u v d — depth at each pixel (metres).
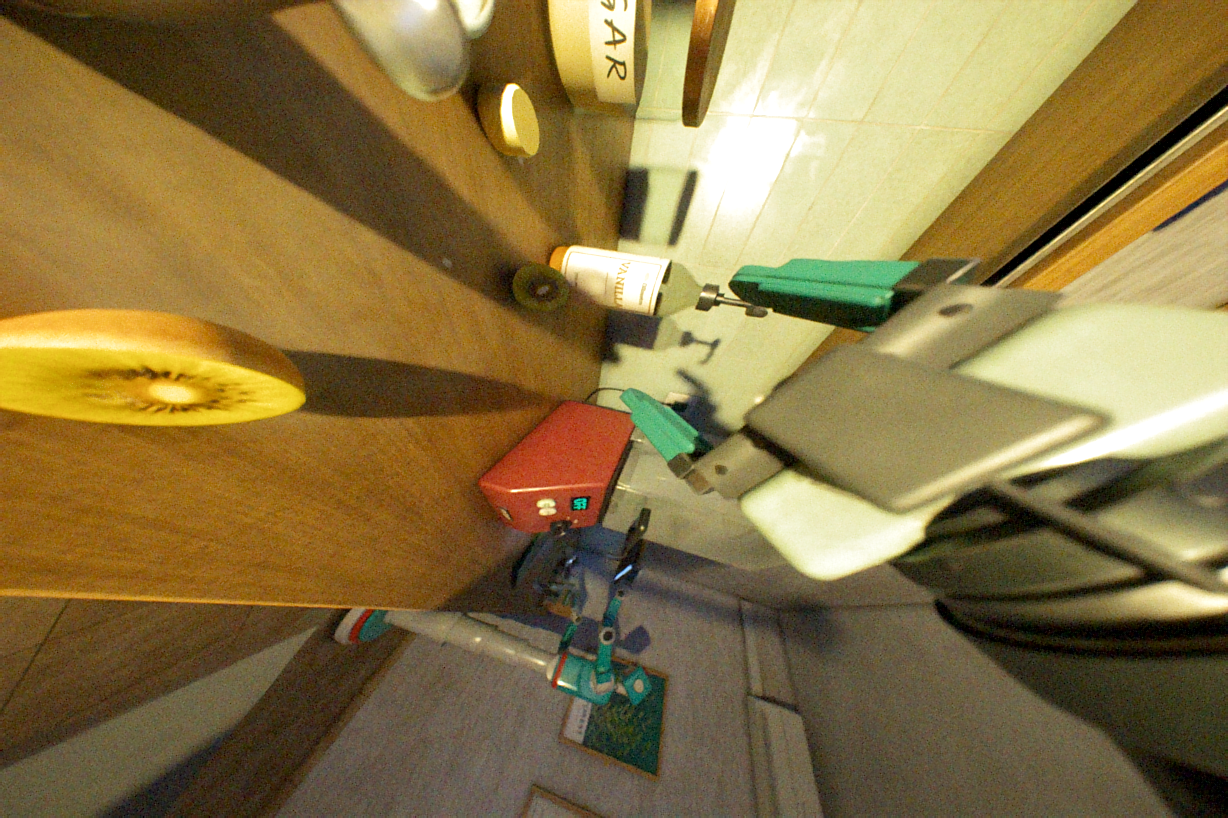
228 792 0.969
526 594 0.847
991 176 0.271
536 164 0.201
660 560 1.938
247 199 0.087
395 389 0.162
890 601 1.324
